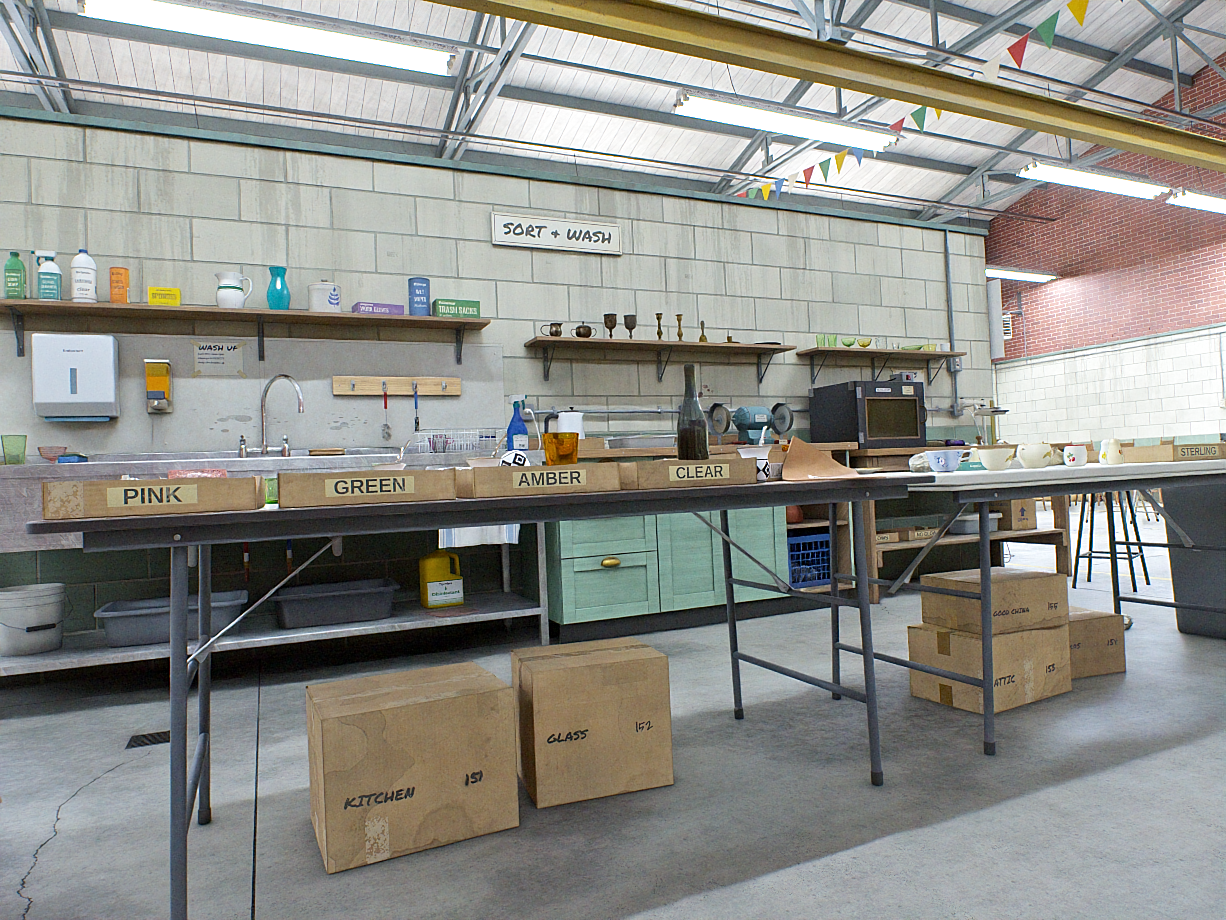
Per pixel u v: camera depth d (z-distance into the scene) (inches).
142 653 112.34
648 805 71.63
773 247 192.03
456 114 400.52
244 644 117.90
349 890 58.54
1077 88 348.28
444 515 56.61
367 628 125.35
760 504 67.93
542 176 166.80
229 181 142.35
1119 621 108.38
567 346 166.02
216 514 49.15
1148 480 90.43
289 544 140.73
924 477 73.89
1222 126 394.68
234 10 204.58
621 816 69.55
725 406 184.53
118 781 82.82
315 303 141.57
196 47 329.37
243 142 142.82
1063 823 64.16
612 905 55.06
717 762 81.55
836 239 200.32
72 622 129.88
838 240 200.58
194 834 69.19
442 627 155.30
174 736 49.94
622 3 120.70
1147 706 92.84
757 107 269.09
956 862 58.77
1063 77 445.00
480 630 158.42
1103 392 517.03
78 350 127.22
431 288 156.95
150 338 136.06
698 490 63.66
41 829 71.28
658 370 177.12
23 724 105.29
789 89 420.84
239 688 120.56
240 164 143.20
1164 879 54.83
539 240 165.89
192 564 125.99
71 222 131.91
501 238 162.44
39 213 130.04
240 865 63.10
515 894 57.07
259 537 51.51
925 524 209.20
